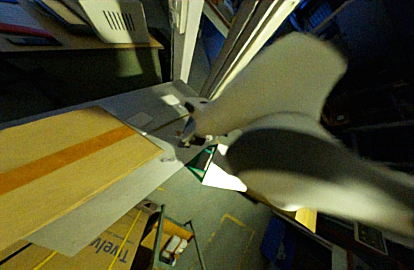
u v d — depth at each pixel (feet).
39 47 1.259
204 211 3.814
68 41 1.412
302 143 0.168
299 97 0.299
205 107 0.509
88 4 1.216
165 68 2.928
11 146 0.628
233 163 0.262
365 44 11.730
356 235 3.154
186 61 2.259
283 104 0.327
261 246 4.452
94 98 2.332
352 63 13.253
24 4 1.306
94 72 1.877
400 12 8.359
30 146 0.660
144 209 2.738
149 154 0.955
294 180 0.166
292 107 0.343
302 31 12.227
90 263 1.271
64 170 0.697
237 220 4.320
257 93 0.300
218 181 1.927
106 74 2.032
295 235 4.789
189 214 3.559
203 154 3.397
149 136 1.551
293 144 0.173
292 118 0.304
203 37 6.805
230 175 1.974
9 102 2.456
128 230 1.974
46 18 1.370
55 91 2.871
